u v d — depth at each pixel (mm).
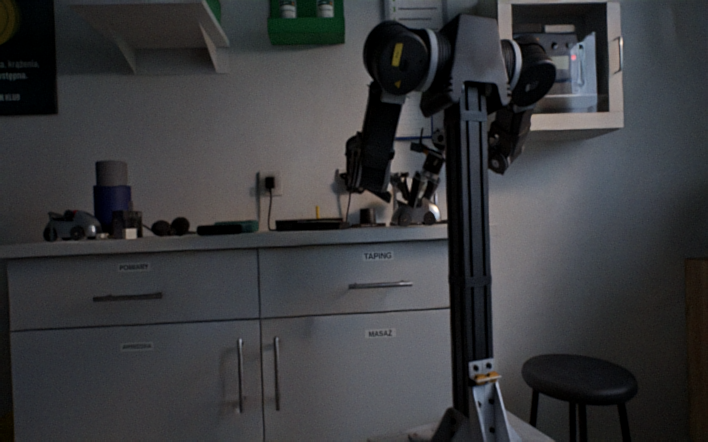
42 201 1494
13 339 1046
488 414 791
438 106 783
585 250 1598
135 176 1510
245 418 1077
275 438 1081
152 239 1043
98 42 1501
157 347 1064
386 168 843
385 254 1093
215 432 1073
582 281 1598
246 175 1530
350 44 1548
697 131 1619
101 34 1502
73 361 1054
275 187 1527
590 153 1597
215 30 1387
